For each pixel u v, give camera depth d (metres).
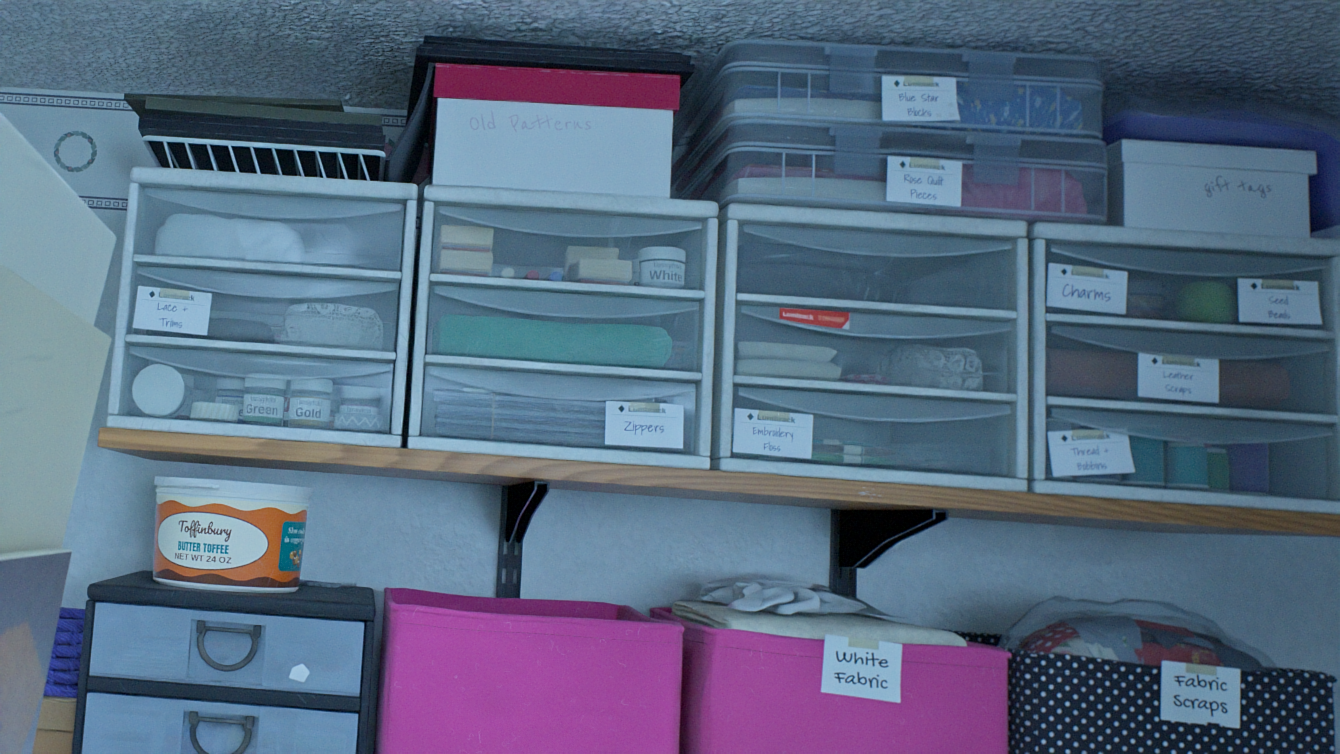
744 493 1.128
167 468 1.436
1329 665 1.366
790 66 1.261
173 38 1.306
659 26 1.186
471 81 1.195
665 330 1.191
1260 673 1.096
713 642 1.120
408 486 1.424
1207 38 1.125
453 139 1.193
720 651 1.115
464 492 1.421
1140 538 1.390
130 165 1.483
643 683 1.112
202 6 1.216
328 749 1.148
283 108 1.198
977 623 1.384
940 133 1.180
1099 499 1.115
